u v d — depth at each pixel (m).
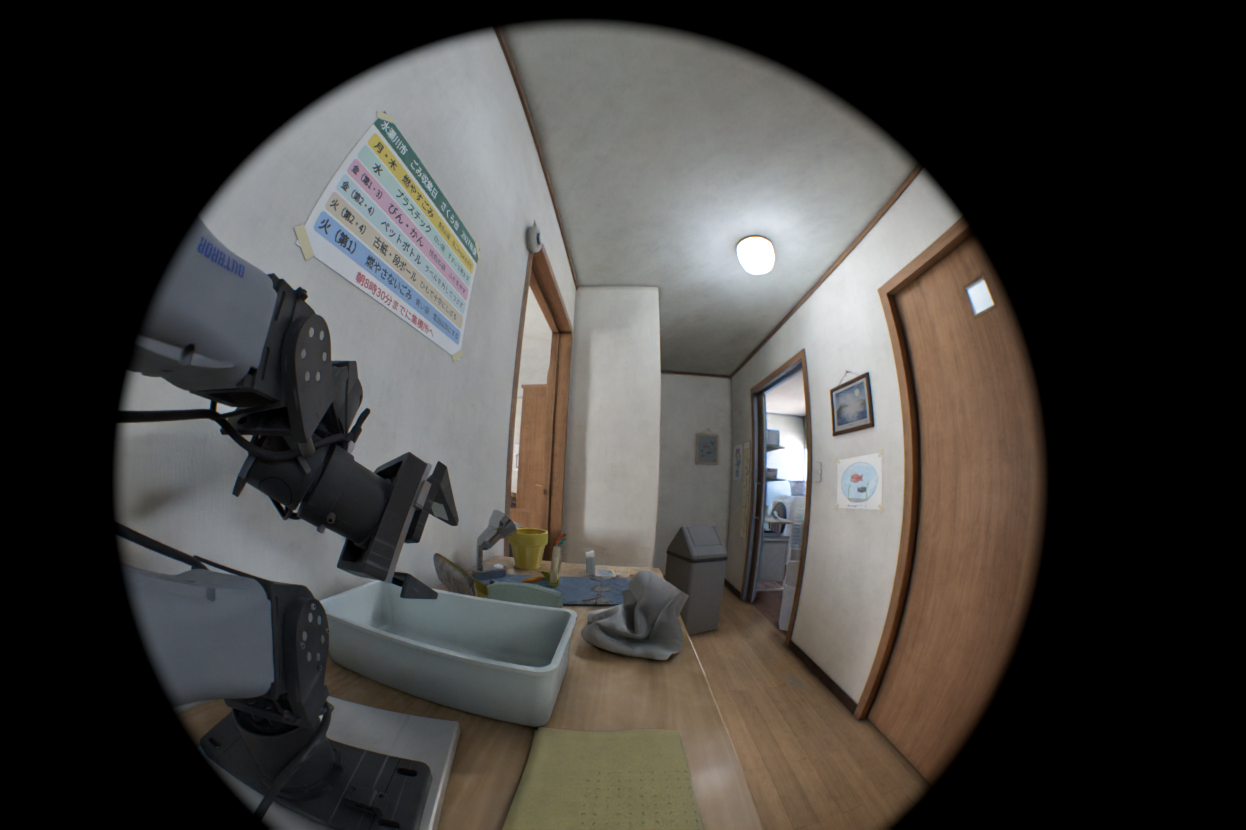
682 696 0.288
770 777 0.770
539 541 0.784
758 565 2.890
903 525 0.968
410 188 0.352
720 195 1.056
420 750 0.171
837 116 0.357
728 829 0.114
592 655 0.384
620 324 2.024
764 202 1.019
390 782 0.124
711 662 1.787
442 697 0.245
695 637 2.173
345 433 0.195
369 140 0.219
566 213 1.321
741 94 0.460
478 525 0.811
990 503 0.503
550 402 2.002
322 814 0.075
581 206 1.265
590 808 0.142
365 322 0.359
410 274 0.429
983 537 0.525
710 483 3.654
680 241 1.470
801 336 1.875
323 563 0.321
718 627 2.325
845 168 0.606
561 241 1.493
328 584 0.326
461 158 0.453
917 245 0.607
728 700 1.360
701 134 0.722
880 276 0.933
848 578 1.347
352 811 0.089
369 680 0.259
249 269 0.064
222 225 0.100
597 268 1.830
